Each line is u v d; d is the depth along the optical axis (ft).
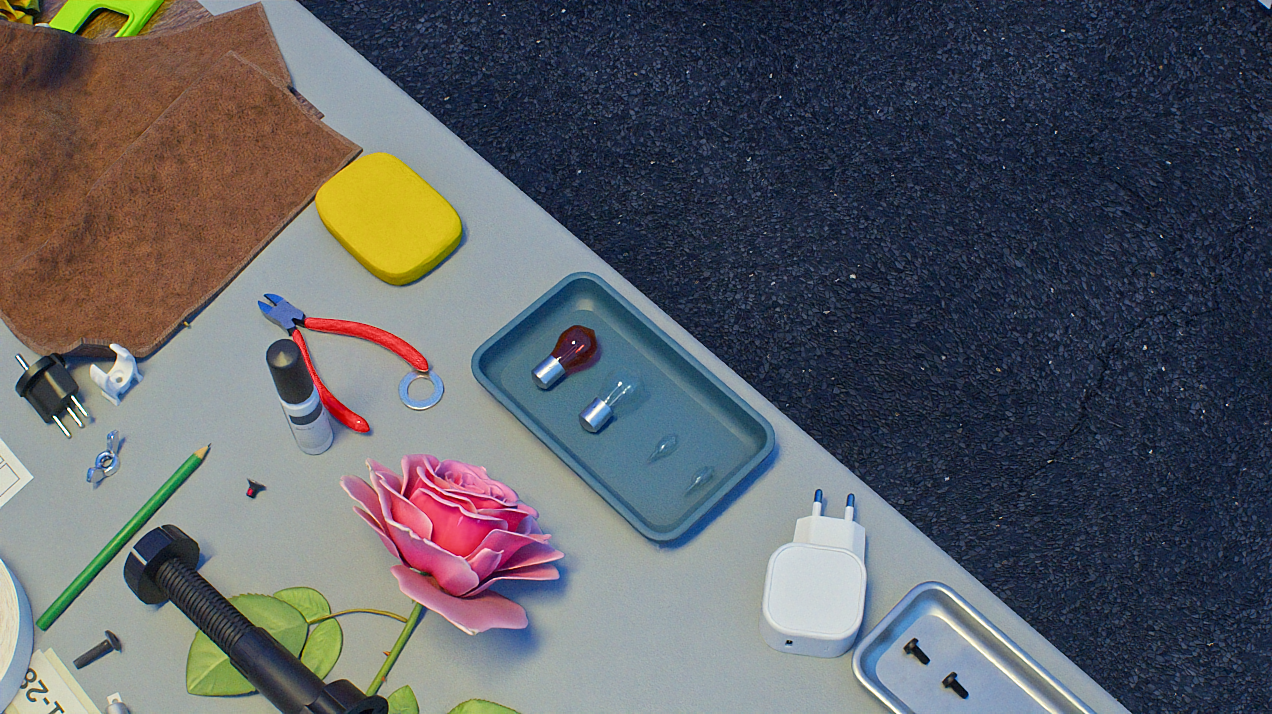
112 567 2.894
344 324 3.142
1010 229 6.307
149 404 3.086
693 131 6.556
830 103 6.645
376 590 2.883
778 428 3.069
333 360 3.143
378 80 3.535
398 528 2.651
